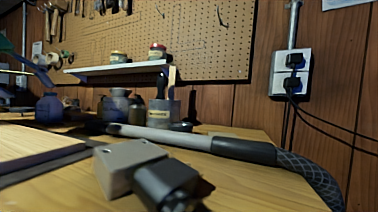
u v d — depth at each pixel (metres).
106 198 0.108
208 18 0.469
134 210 0.097
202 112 0.510
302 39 0.385
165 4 0.539
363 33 0.336
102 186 0.118
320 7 0.369
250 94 0.442
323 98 0.368
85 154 0.183
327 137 0.366
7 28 1.292
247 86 0.446
